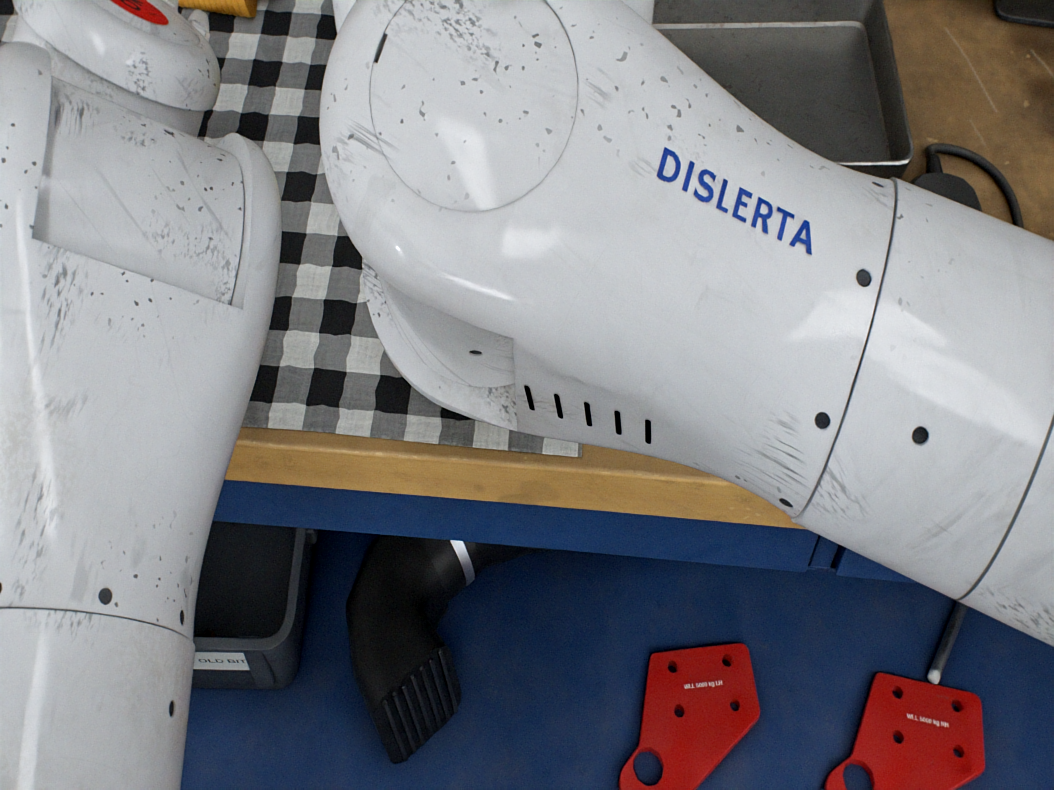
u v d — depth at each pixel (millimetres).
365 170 270
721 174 274
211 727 1339
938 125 813
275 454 699
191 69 414
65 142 345
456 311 273
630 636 1385
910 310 267
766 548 815
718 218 272
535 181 268
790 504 296
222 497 835
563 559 1436
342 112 275
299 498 827
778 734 1325
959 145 803
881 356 267
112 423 333
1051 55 844
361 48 278
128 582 325
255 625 1395
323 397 708
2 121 332
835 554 834
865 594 1409
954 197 736
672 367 275
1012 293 268
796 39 853
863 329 268
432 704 1273
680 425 288
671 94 277
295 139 815
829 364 270
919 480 270
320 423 699
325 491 816
